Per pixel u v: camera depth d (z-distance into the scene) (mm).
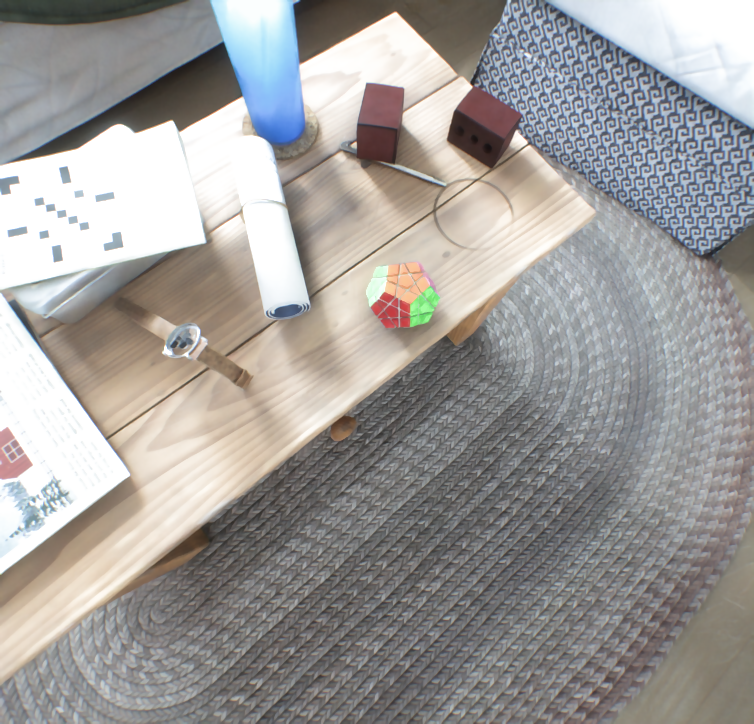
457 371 1012
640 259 1123
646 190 1093
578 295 1087
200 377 478
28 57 881
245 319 498
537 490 959
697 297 1107
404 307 447
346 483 932
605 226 1141
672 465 992
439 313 517
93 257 429
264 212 475
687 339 1075
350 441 955
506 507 944
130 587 610
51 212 438
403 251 534
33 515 415
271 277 458
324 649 849
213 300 502
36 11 809
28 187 441
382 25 624
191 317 495
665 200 1086
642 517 958
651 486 977
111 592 420
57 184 445
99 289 470
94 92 1005
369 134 518
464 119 534
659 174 1043
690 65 817
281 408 475
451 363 1016
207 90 1172
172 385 474
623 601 913
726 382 1055
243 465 458
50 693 800
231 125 564
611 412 1014
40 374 450
